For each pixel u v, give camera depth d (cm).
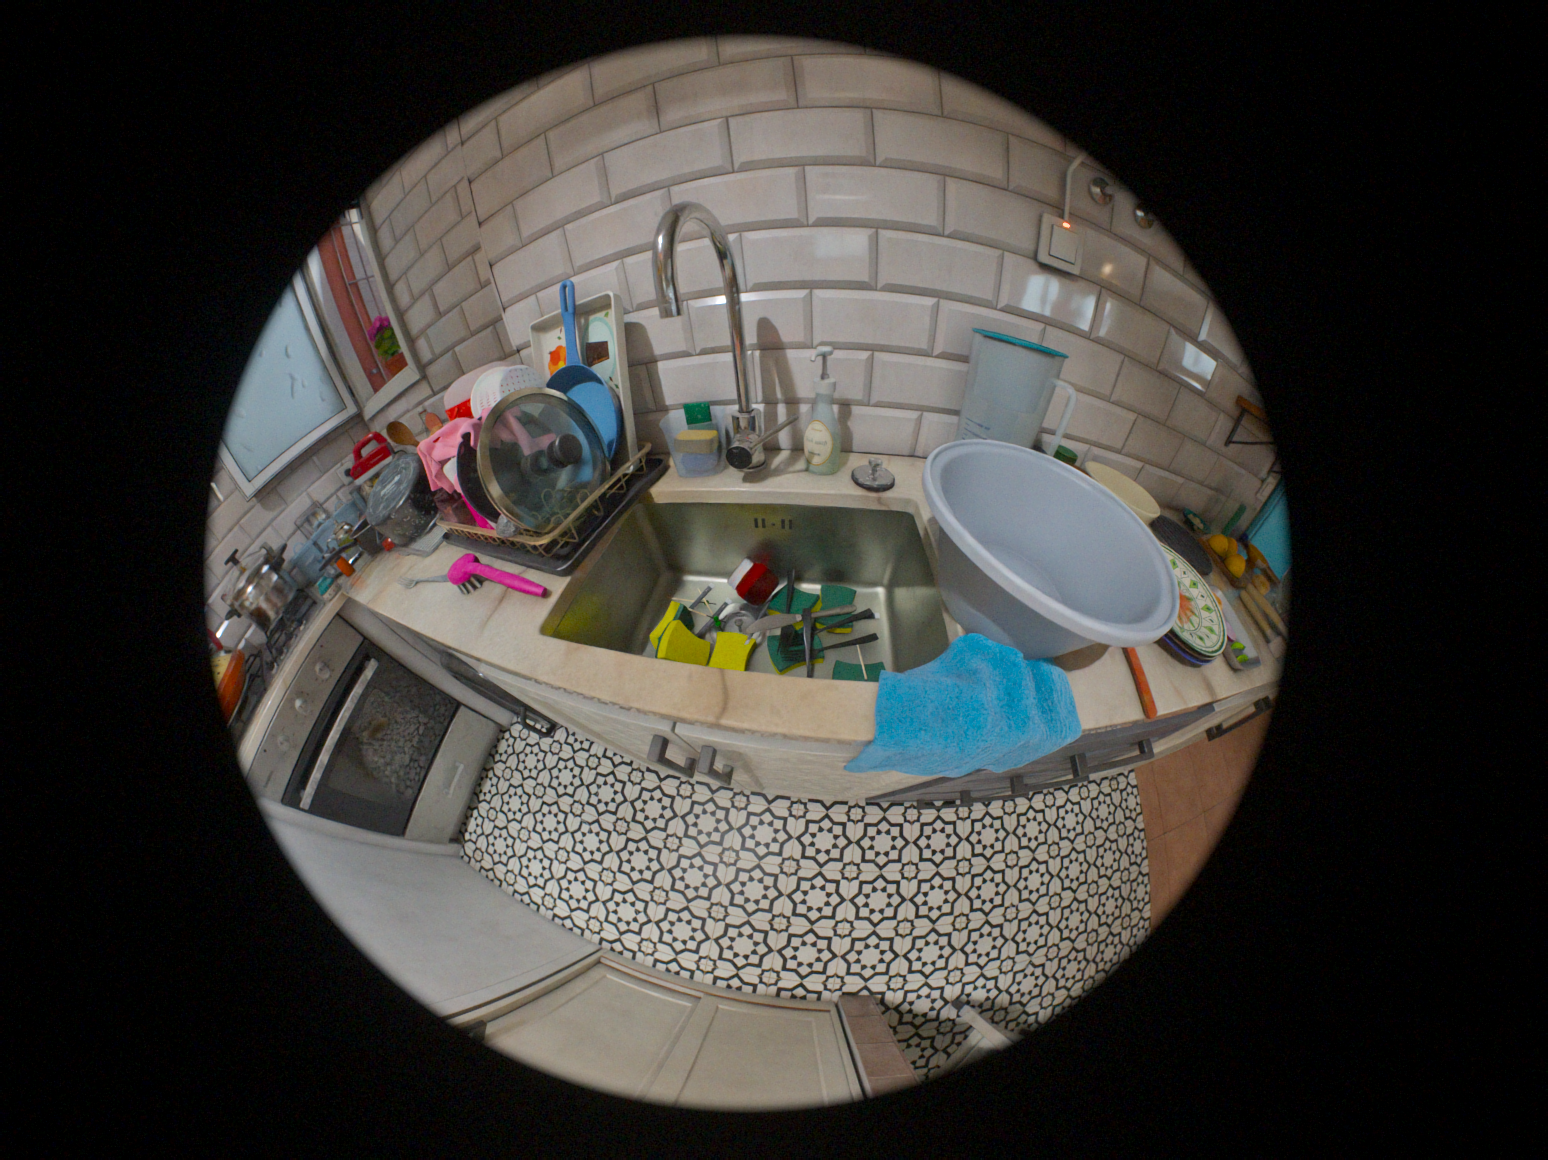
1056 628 17.1
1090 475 35.8
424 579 42.8
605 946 55.7
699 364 48.1
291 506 45.8
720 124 17.4
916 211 23.5
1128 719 17.2
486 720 99.8
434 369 57.3
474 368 58.2
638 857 79.7
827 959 52.3
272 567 34.2
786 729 24.3
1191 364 17.4
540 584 39.1
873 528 50.8
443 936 26.0
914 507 44.9
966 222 22.3
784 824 86.2
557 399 38.0
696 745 34.3
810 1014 35.8
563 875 72.6
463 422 38.8
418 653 74.4
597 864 76.9
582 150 18.9
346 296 37.0
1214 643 14.5
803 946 56.5
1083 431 38.3
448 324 47.7
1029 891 50.8
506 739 109.5
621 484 54.8
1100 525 23.3
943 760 22.6
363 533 50.3
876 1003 38.1
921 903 60.0
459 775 81.3
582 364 45.3
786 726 24.5
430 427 50.8
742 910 66.8
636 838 84.5
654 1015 31.5
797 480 49.9
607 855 79.6
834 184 23.2
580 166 21.3
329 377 45.7
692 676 28.4
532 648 31.8
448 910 36.4
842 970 48.8
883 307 35.9
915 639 42.0
